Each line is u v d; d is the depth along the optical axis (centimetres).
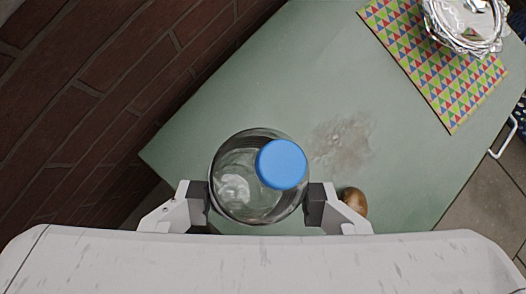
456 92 55.5
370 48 55.1
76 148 38.3
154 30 33.5
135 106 44.9
